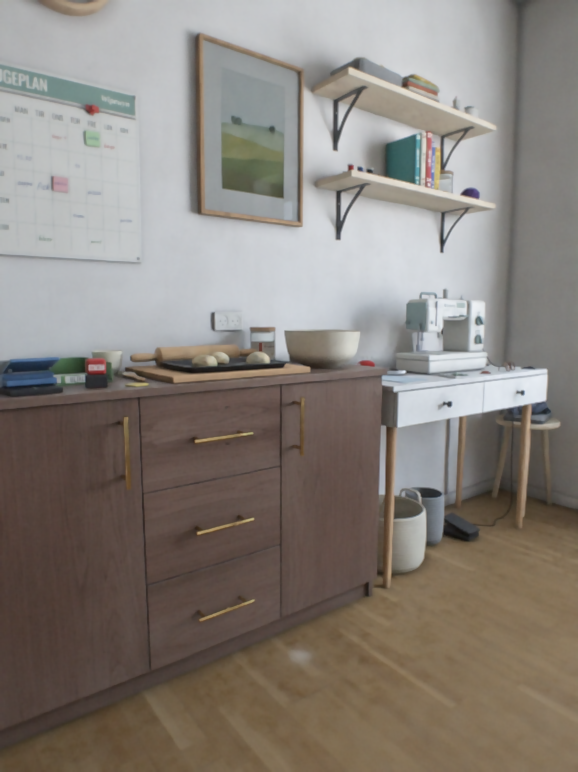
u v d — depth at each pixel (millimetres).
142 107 1568
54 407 1109
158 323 1674
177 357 1557
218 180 1726
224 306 1810
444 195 2135
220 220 1766
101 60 1483
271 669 1428
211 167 1706
